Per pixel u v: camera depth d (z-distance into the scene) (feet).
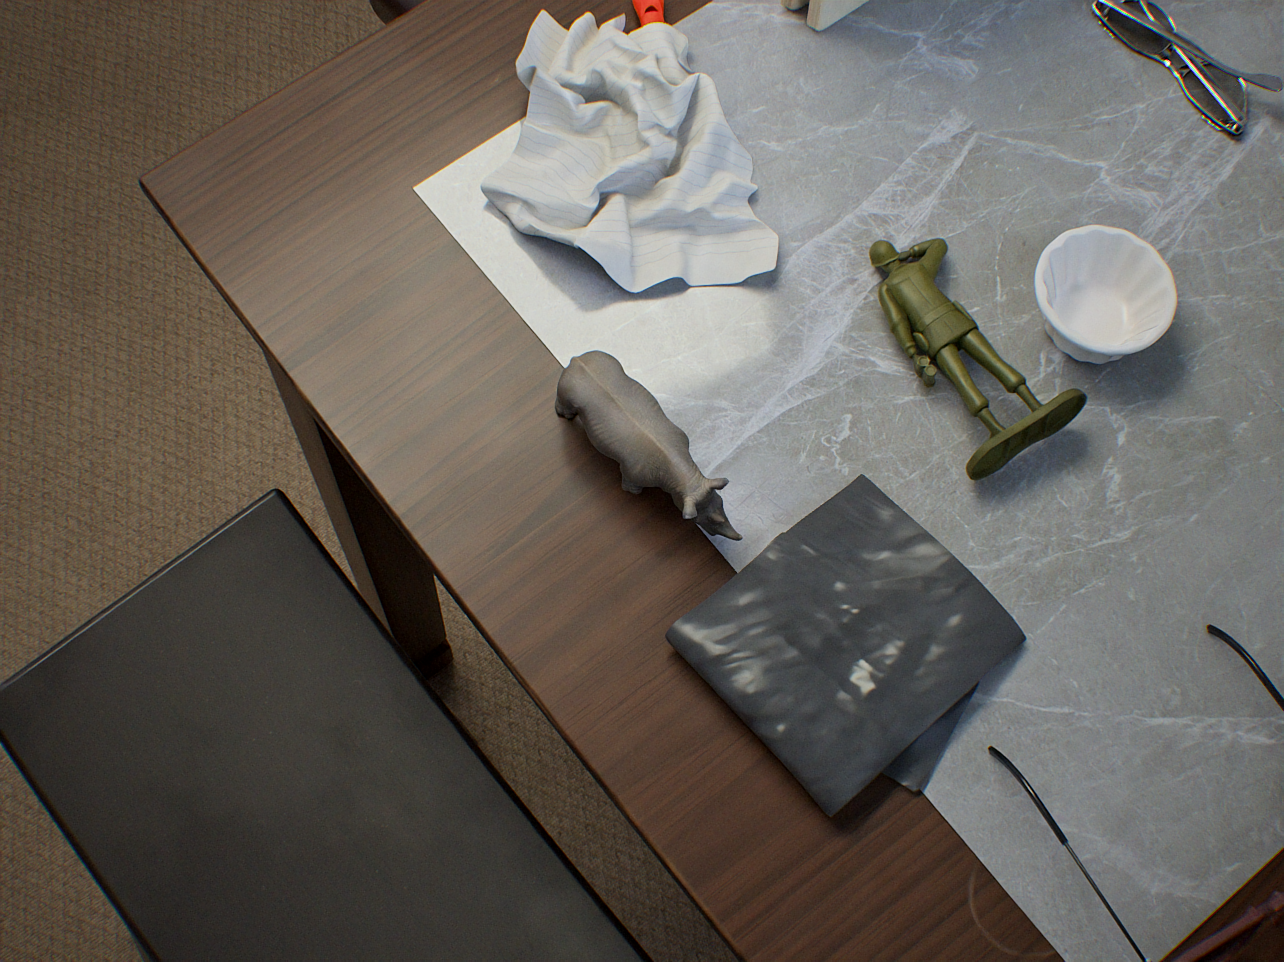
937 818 3.020
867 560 3.148
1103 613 3.167
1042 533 3.223
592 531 3.206
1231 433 3.312
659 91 3.422
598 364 3.123
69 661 3.587
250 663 3.630
